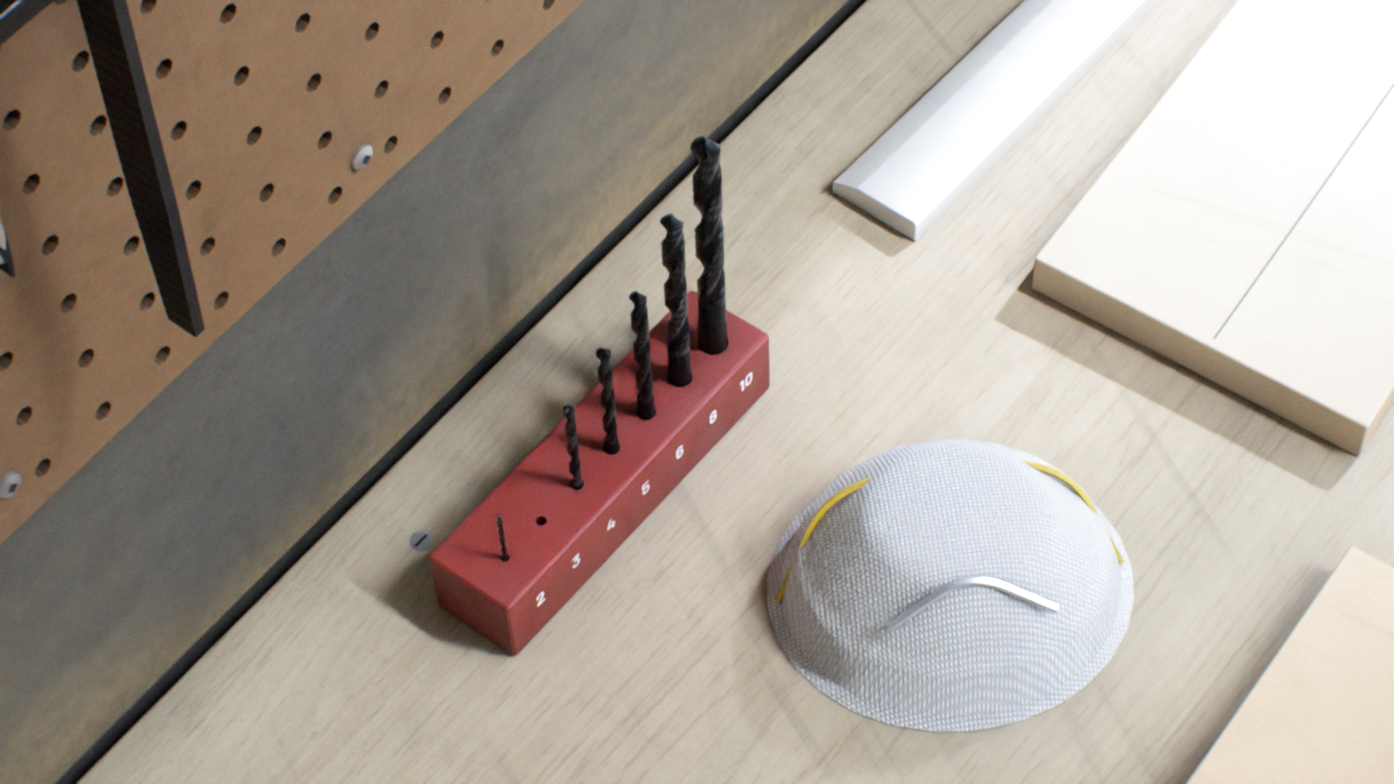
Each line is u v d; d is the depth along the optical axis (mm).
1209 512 1004
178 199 800
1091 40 1128
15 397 782
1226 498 1008
